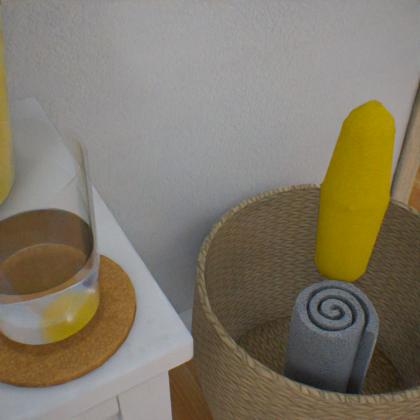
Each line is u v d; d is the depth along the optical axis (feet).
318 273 3.399
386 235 3.041
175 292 3.243
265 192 2.923
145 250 2.912
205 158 2.745
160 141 2.544
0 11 1.170
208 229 3.065
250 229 3.041
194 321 2.608
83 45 2.099
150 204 2.740
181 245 3.031
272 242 3.227
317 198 3.025
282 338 3.486
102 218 1.351
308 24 2.580
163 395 1.242
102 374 1.041
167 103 2.441
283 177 3.127
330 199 2.155
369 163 2.007
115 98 2.298
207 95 2.526
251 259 3.233
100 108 2.290
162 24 2.211
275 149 2.960
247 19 2.397
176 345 1.090
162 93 2.398
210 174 2.826
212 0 2.260
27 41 1.988
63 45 2.061
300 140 3.018
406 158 3.547
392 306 3.239
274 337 3.492
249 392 2.273
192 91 2.471
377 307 3.321
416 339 3.118
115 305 1.133
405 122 3.399
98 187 2.520
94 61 2.158
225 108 2.623
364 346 2.229
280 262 3.343
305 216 3.125
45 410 0.997
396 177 3.662
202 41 2.348
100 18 2.072
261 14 2.418
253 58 2.535
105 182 2.523
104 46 2.143
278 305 3.506
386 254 3.127
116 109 2.330
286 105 2.812
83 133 2.318
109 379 1.040
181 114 2.514
